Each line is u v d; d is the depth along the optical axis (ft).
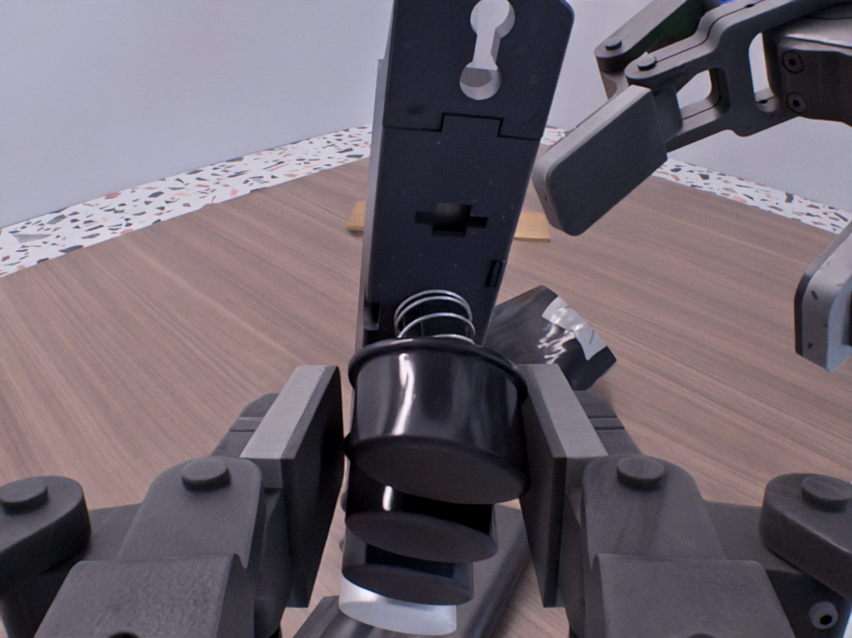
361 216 1.945
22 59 1.785
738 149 2.440
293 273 1.679
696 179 2.441
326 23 2.584
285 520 0.243
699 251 1.853
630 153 0.504
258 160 2.506
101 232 1.911
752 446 1.137
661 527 0.183
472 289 0.328
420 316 0.333
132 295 1.567
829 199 2.257
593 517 0.190
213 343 1.394
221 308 1.521
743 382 1.306
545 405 0.285
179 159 2.345
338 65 2.721
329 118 2.805
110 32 1.958
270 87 2.515
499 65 0.242
